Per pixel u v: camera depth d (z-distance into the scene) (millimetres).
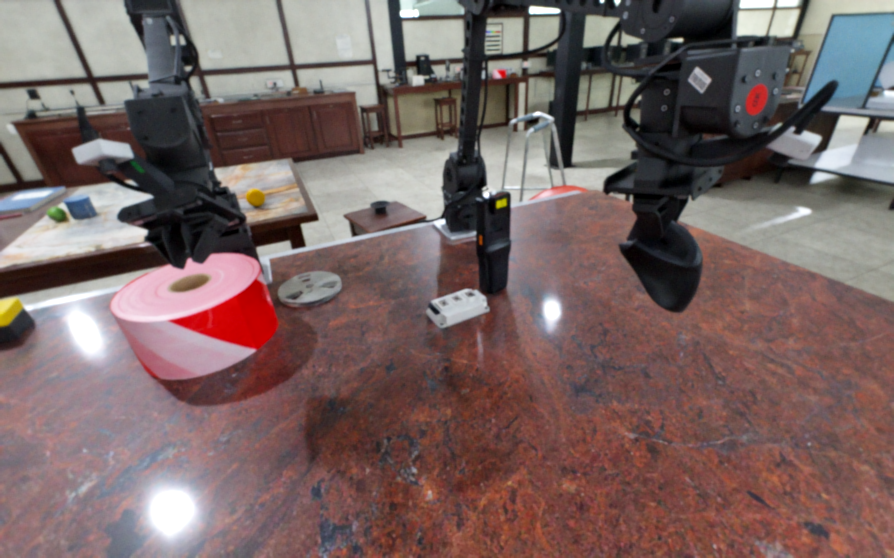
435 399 573
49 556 413
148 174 475
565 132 4705
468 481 463
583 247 968
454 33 6544
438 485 461
